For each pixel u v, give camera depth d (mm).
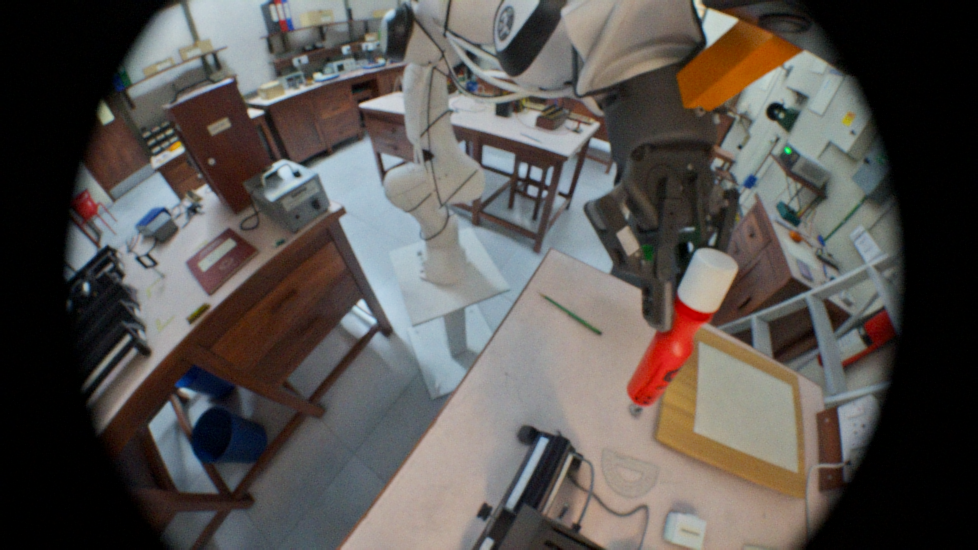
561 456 306
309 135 2569
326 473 952
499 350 498
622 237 149
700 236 149
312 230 715
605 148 3354
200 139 542
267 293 676
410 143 1847
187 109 471
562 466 317
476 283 844
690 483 332
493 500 333
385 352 1366
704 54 92
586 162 2986
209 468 756
